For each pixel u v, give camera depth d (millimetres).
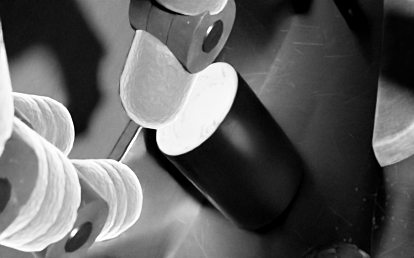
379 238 295
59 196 107
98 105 451
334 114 400
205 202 473
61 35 434
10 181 89
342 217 335
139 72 158
